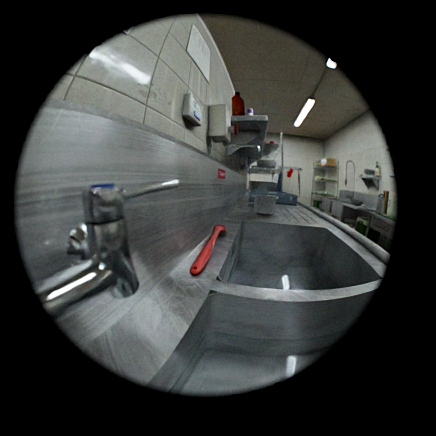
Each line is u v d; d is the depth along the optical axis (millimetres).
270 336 181
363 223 943
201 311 176
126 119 140
